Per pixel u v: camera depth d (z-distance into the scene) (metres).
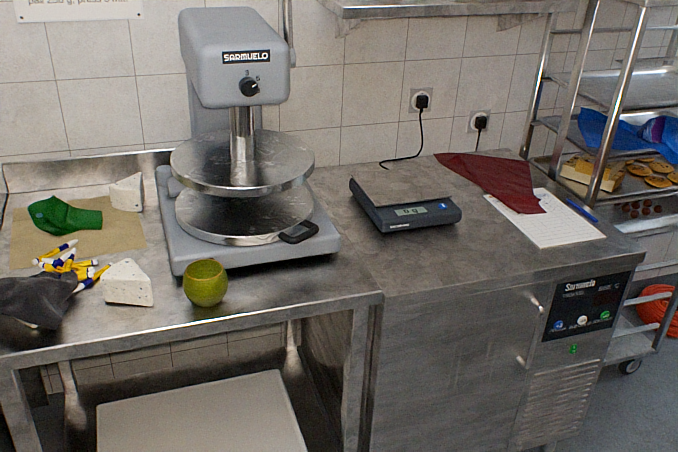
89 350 1.236
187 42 1.394
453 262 1.557
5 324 1.257
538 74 2.033
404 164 2.038
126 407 1.895
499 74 2.068
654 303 2.768
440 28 1.916
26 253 1.471
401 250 1.594
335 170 1.977
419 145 2.107
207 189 1.349
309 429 1.982
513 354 1.699
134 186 1.638
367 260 1.548
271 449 1.786
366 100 1.958
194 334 1.300
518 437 1.920
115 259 1.469
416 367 1.596
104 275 1.298
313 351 2.173
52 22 1.564
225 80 1.296
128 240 1.539
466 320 1.568
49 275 1.356
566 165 2.077
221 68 1.281
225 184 1.349
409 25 1.878
